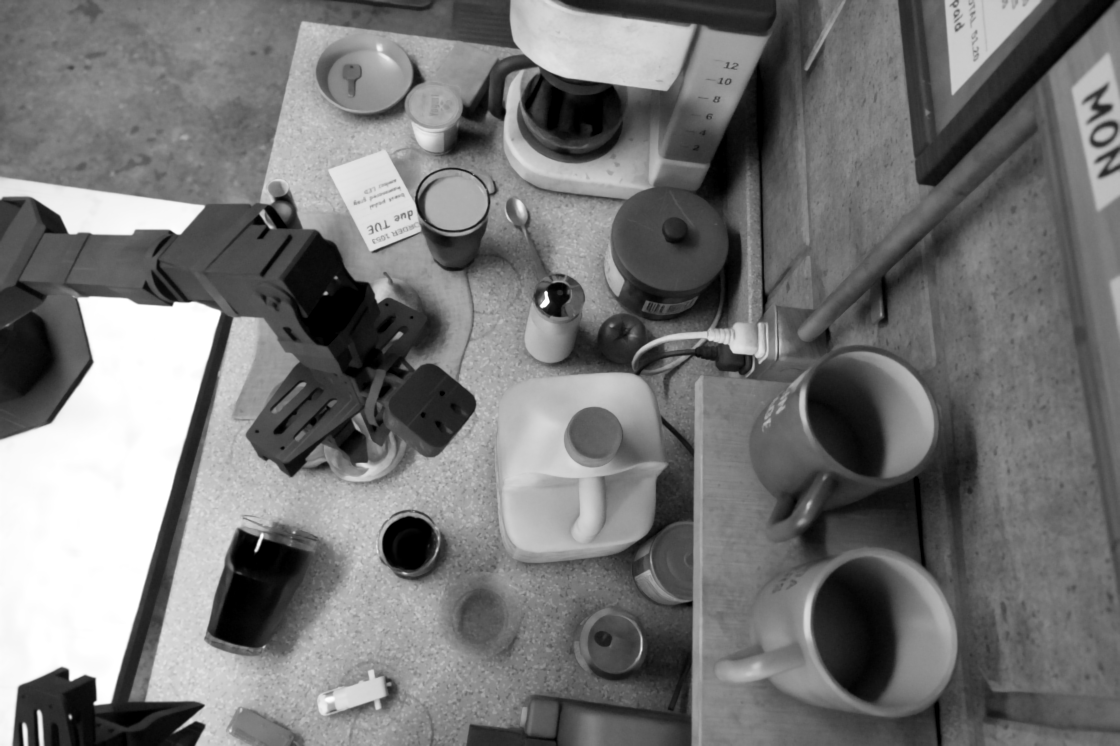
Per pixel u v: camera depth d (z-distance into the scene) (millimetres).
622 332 920
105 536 884
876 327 628
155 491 907
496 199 1009
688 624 857
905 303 585
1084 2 390
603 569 867
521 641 832
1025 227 455
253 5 2156
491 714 805
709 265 906
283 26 2144
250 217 511
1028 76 438
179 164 1969
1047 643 405
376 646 814
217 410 878
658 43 761
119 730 495
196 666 790
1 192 1009
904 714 392
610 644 757
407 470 879
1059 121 353
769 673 404
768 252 916
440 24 2206
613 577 865
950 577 496
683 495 905
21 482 894
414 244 973
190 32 2104
